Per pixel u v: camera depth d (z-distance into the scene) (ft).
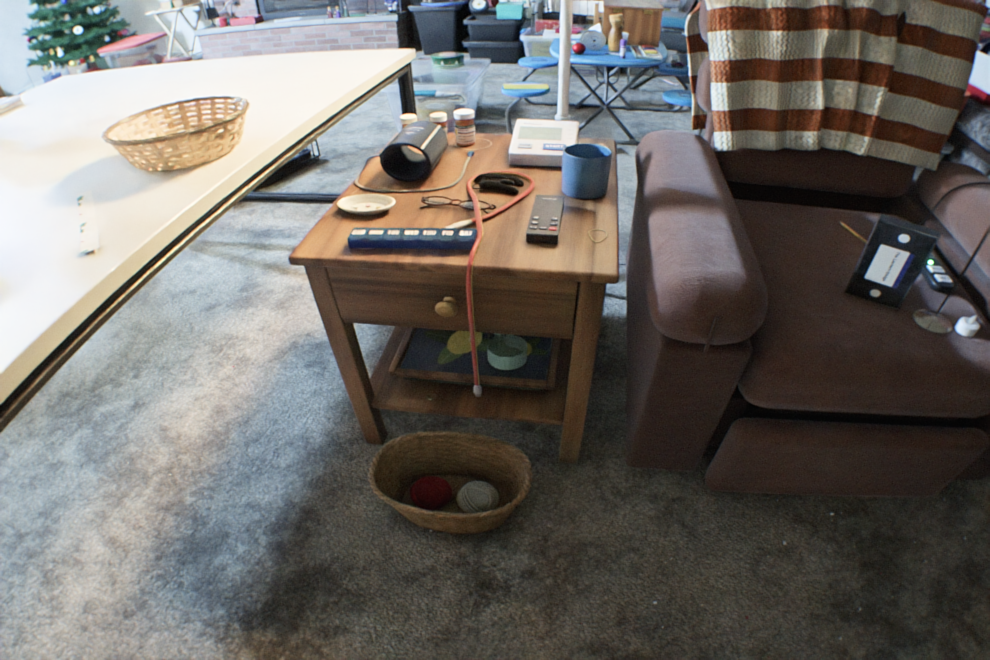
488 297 3.025
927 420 3.221
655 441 3.553
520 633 3.141
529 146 3.736
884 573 3.274
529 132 3.840
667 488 3.961
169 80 4.646
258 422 4.515
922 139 3.784
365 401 3.920
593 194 3.357
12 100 4.541
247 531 3.704
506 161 3.864
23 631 2.941
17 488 3.888
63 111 4.166
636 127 9.750
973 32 3.217
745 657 2.927
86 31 15.270
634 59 7.827
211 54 15.446
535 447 4.300
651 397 3.241
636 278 4.549
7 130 3.912
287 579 3.420
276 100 3.769
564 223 3.159
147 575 3.383
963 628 2.869
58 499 3.835
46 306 1.873
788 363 2.865
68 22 13.504
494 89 11.769
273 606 3.259
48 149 3.348
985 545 3.332
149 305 5.831
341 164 8.635
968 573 3.180
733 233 2.954
